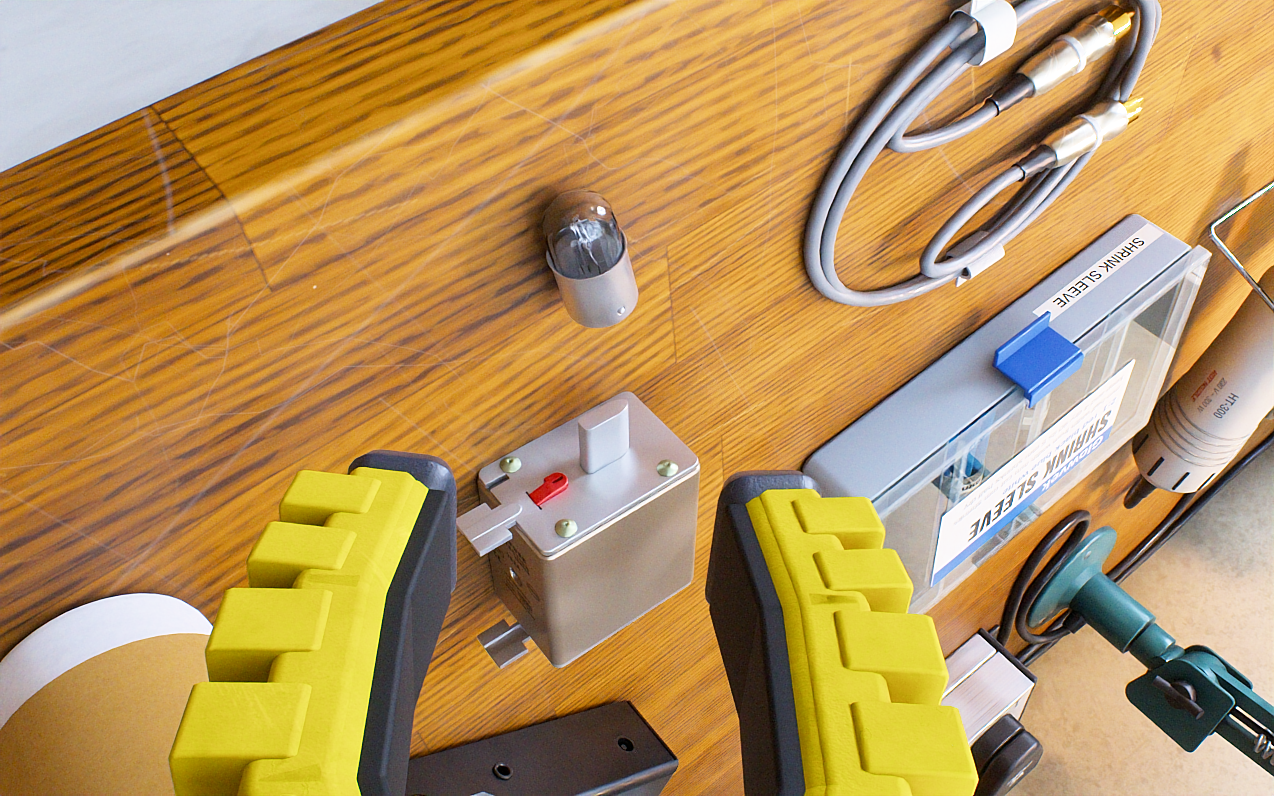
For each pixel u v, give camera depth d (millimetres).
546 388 261
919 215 322
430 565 138
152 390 193
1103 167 382
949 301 368
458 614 295
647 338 275
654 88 226
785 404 339
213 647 116
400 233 207
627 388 282
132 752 182
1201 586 828
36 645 201
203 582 228
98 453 193
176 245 179
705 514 349
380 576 129
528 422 265
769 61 243
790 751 114
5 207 184
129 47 224
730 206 264
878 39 262
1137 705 669
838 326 331
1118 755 752
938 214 329
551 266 227
